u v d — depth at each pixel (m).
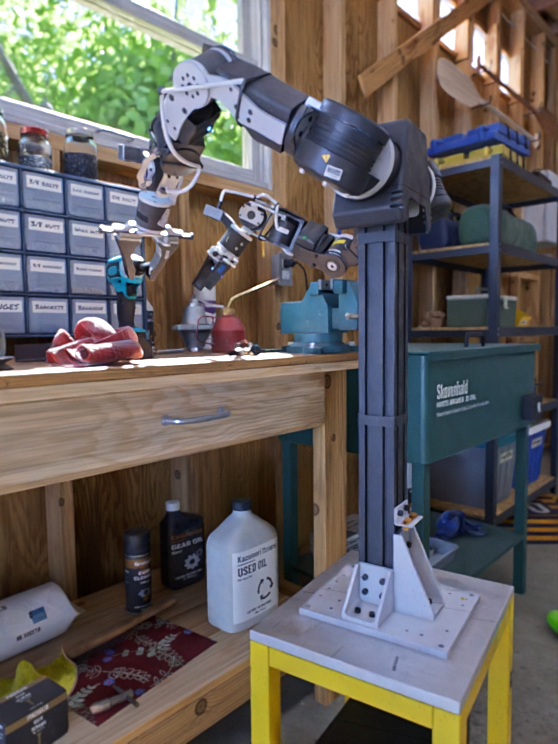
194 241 1.808
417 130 0.827
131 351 0.878
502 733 0.971
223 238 1.209
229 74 0.721
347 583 0.972
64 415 0.821
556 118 4.150
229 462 1.966
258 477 2.078
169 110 0.792
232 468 1.978
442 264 2.882
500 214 2.316
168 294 1.721
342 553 1.381
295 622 0.862
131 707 1.006
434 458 1.359
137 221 0.968
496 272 2.322
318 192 2.267
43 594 1.207
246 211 1.187
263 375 1.051
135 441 0.913
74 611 1.231
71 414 0.829
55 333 1.293
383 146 0.756
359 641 0.807
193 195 1.797
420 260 2.709
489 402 1.597
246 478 2.032
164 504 1.765
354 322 1.185
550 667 1.507
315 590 0.968
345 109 0.675
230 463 1.969
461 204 3.016
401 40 2.684
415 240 2.866
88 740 0.925
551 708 1.344
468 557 1.723
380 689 0.730
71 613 1.225
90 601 1.406
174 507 1.454
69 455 0.829
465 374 1.469
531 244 2.747
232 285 1.940
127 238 0.971
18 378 0.715
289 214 1.216
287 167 2.123
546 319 4.253
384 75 2.394
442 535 1.867
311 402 1.249
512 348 1.680
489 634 0.822
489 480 2.401
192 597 1.421
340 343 1.260
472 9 2.997
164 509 1.766
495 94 3.358
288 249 1.168
